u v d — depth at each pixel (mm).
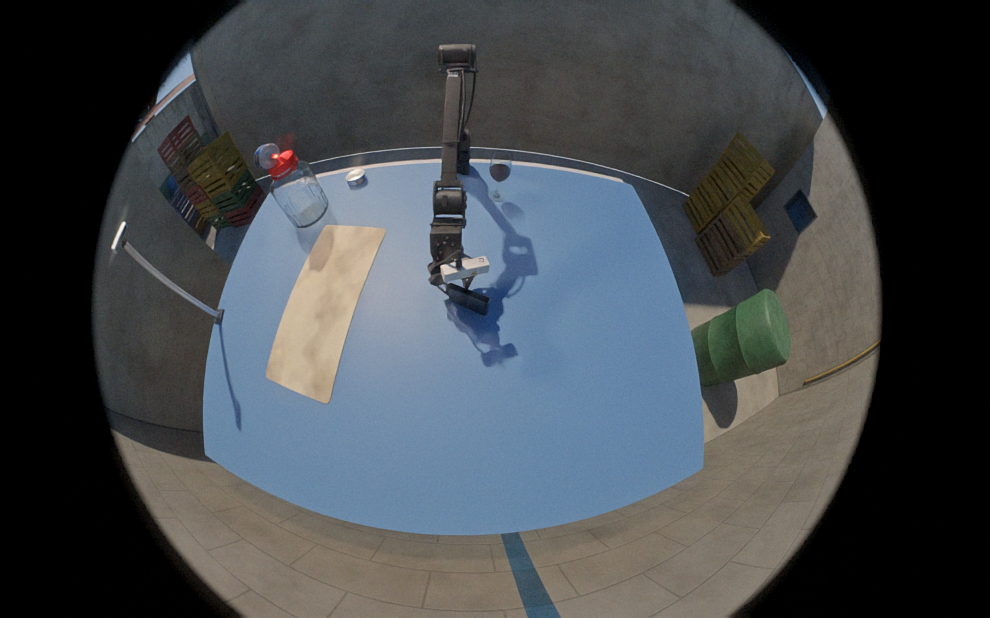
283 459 444
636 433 557
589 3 673
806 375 1004
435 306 663
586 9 748
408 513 444
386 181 853
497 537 681
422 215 787
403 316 645
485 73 1543
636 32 817
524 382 602
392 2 687
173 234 559
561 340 652
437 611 240
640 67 1182
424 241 744
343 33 858
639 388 610
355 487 454
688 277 1947
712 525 331
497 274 716
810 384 892
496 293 692
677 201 2471
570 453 535
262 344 565
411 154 2291
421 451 516
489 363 615
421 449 518
